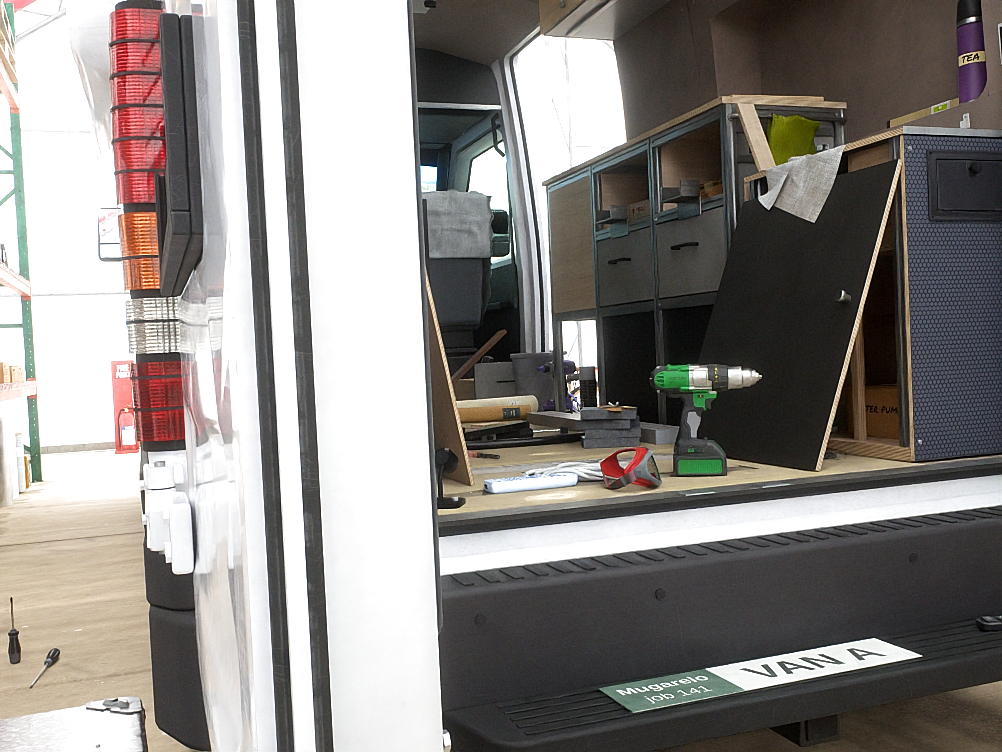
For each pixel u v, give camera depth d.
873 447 2.168
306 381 0.459
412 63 0.529
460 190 6.185
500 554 1.611
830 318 2.078
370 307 0.491
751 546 1.652
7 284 6.987
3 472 6.698
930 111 2.598
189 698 1.356
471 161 6.020
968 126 2.333
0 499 6.678
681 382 1.991
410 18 0.528
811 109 2.693
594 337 13.067
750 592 1.614
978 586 1.776
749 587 1.614
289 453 0.458
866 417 2.334
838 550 1.672
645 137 2.994
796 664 1.551
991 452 2.123
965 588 1.766
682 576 1.571
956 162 2.074
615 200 3.409
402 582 0.499
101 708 1.584
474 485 2.018
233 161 0.473
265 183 0.453
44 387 10.836
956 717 2.278
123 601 3.805
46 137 10.813
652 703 1.411
